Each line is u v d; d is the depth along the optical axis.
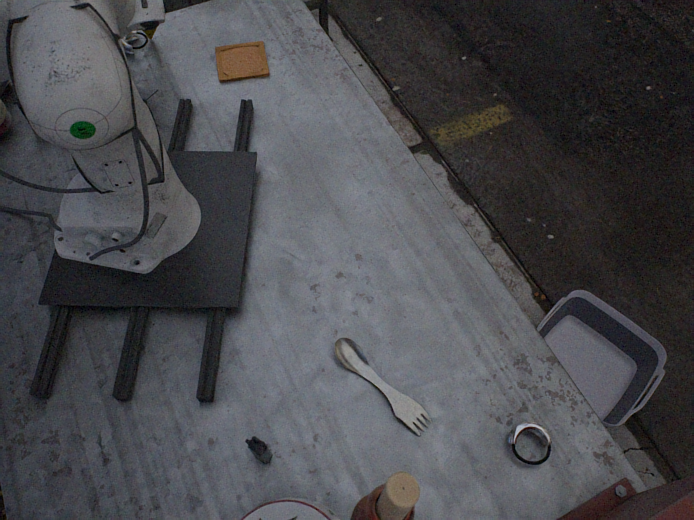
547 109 2.134
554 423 0.753
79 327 0.818
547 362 0.798
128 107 0.559
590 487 0.712
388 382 0.781
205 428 0.746
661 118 2.119
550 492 0.708
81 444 0.733
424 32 2.358
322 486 0.710
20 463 0.719
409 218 0.923
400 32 2.356
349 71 1.101
